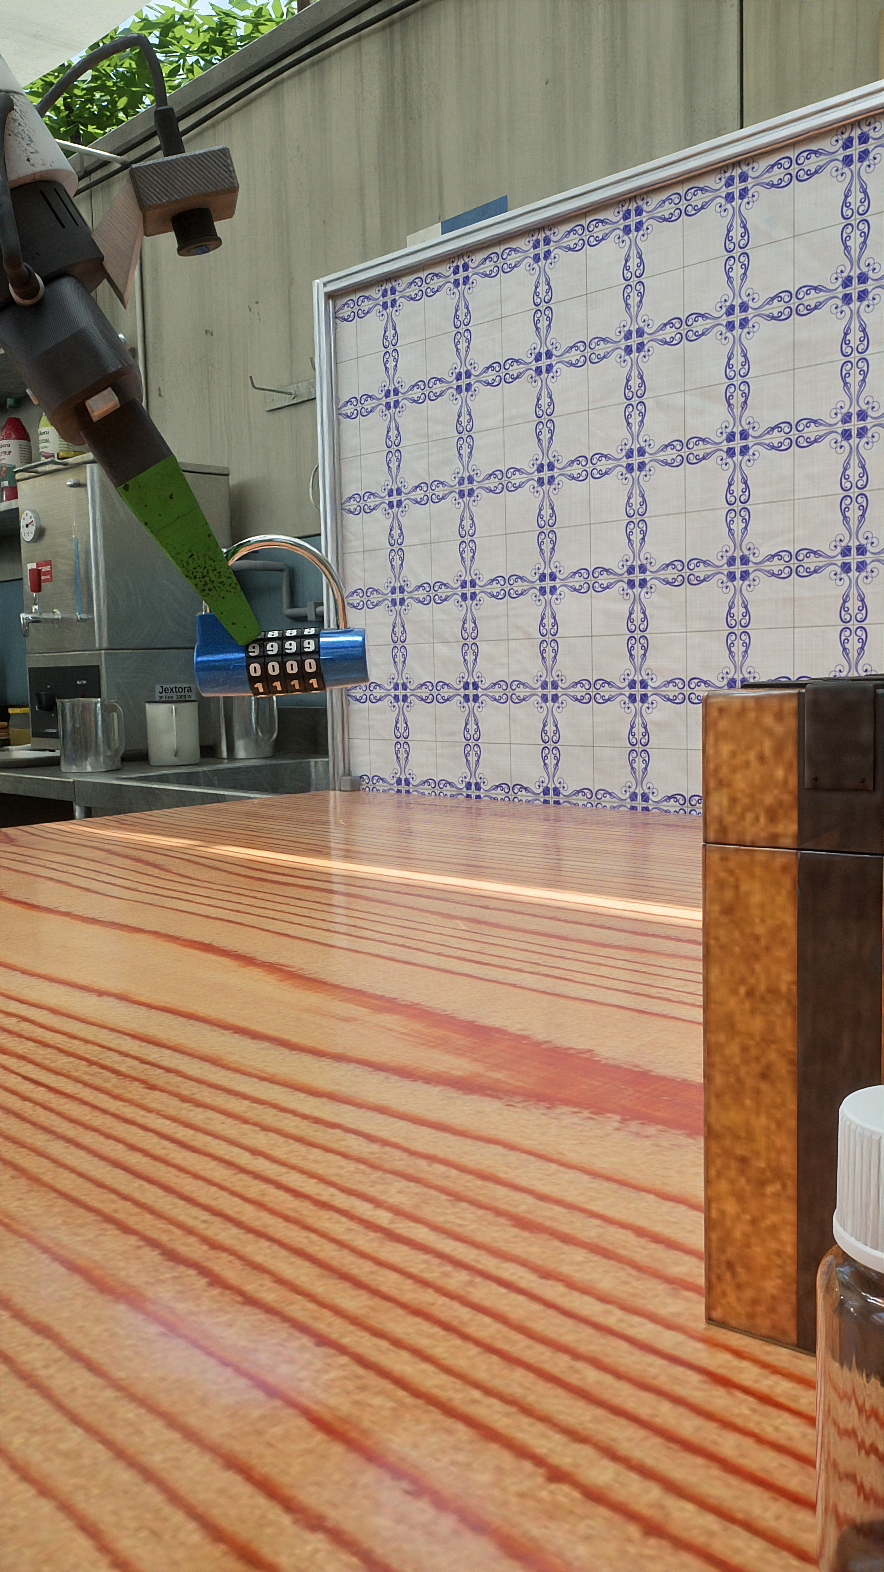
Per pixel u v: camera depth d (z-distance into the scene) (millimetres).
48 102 469
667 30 1947
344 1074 490
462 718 1488
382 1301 314
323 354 1572
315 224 2579
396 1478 246
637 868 957
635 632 1307
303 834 1203
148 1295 320
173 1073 497
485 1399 271
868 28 1720
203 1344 296
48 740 2739
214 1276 329
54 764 2545
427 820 1287
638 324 1273
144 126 2958
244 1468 250
